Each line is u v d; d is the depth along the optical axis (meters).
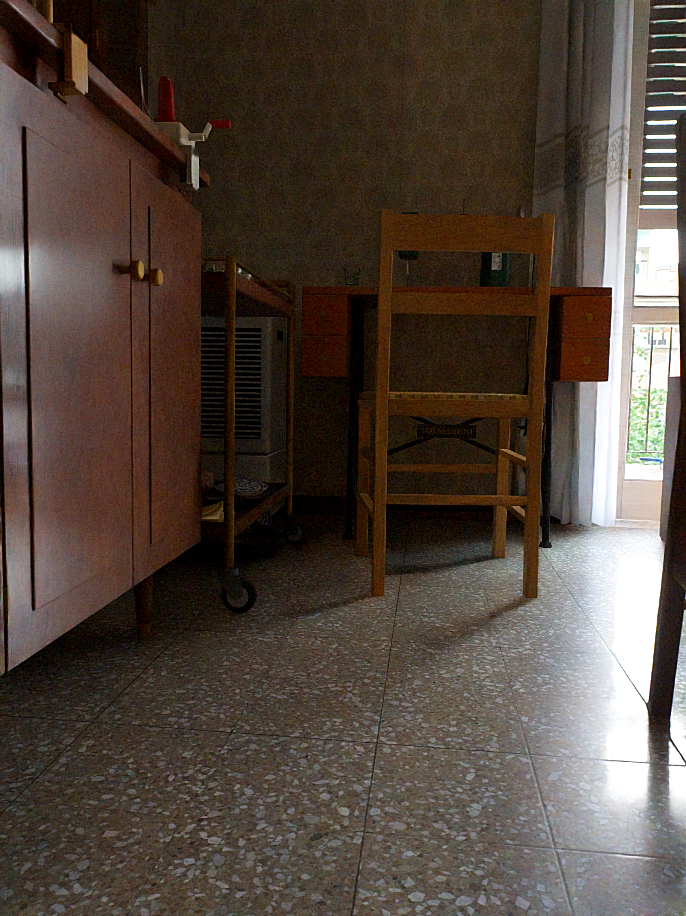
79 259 0.892
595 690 1.180
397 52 2.551
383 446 1.669
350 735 1.013
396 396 1.679
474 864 0.745
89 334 0.924
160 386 1.173
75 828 0.792
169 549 1.245
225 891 0.699
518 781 0.903
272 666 1.255
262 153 2.634
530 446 1.677
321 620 1.503
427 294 1.623
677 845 0.782
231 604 1.532
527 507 1.686
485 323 2.595
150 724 1.035
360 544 2.067
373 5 2.547
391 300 1.632
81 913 0.666
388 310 1.633
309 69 2.590
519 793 0.877
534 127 2.520
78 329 0.895
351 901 0.688
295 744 0.985
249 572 1.873
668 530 1.081
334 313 2.209
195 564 1.944
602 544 2.289
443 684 1.192
